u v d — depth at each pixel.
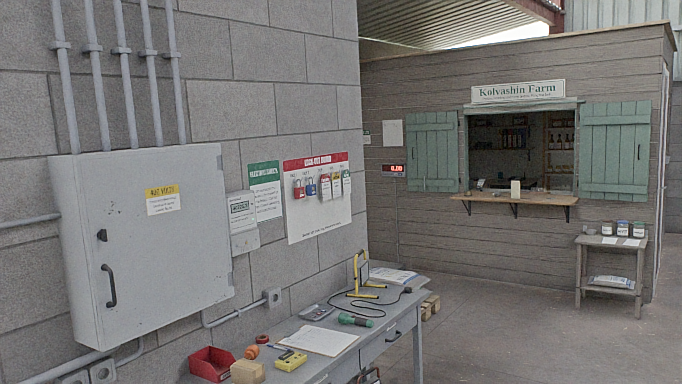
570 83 4.535
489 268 5.270
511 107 4.888
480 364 3.573
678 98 6.544
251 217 2.131
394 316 2.404
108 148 1.610
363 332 2.240
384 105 5.675
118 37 1.630
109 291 1.512
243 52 2.142
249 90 2.182
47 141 1.504
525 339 3.923
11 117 1.421
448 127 5.178
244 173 2.180
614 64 4.313
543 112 7.098
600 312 4.355
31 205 1.476
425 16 6.280
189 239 1.748
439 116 5.219
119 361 1.703
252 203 2.132
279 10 2.315
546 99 4.663
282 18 2.334
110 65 1.656
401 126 5.593
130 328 1.576
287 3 2.358
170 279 1.691
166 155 1.655
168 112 1.848
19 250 1.455
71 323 1.589
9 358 1.446
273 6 2.281
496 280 5.247
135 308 1.587
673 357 3.526
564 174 7.066
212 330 2.072
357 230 2.957
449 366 3.569
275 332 2.291
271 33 2.278
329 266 2.739
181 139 1.846
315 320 2.383
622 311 4.352
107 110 1.655
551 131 7.415
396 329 2.517
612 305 4.493
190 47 1.915
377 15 5.800
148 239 1.614
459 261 5.455
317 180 2.611
